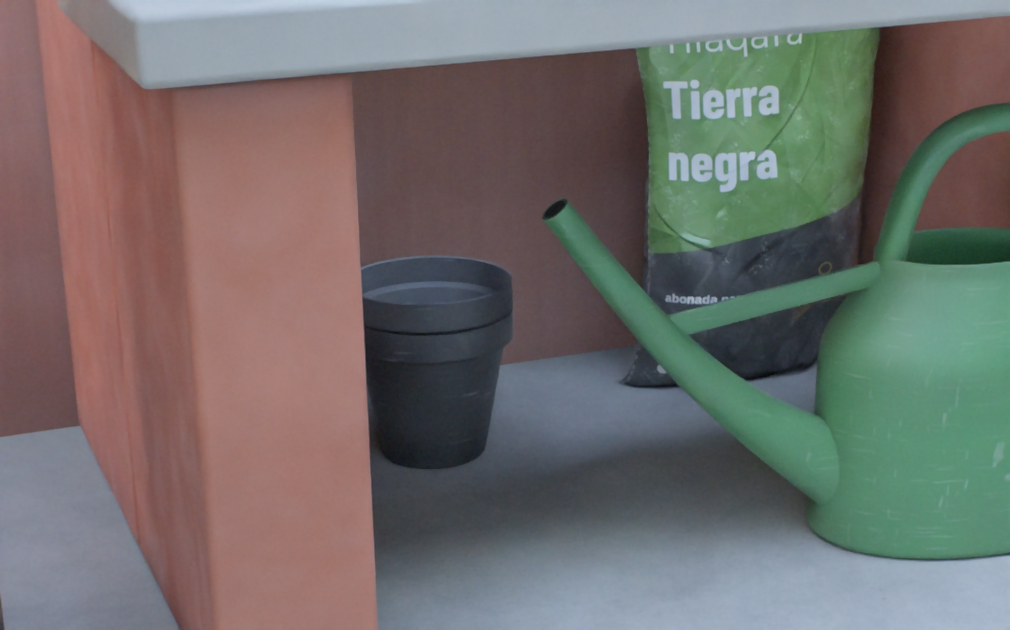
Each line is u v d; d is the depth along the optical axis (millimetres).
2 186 1531
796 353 1710
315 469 1127
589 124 1705
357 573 1160
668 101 1601
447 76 1641
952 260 1412
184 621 1238
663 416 1624
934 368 1306
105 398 1435
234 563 1127
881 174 1794
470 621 1277
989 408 1317
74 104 1368
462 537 1401
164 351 1162
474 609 1293
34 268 1561
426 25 1045
